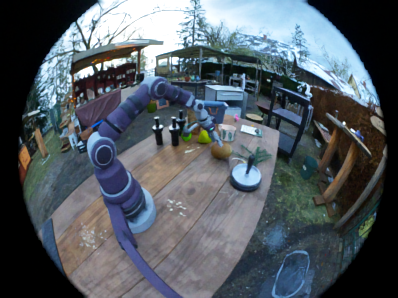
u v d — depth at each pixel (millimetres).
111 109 2697
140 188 339
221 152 585
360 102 544
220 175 550
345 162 788
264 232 998
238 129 902
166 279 210
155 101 3190
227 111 1791
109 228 305
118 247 260
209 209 420
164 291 108
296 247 767
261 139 811
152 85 255
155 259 261
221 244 318
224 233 349
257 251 844
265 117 3459
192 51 4862
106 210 359
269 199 1317
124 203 276
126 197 276
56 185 1015
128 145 2062
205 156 647
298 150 2170
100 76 2382
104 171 230
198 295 172
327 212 972
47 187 852
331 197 992
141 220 318
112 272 170
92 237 247
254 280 592
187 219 386
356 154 576
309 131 3113
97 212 339
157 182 502
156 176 528
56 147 1920
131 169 548
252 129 896
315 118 3704
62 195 943
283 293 345
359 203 379
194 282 212
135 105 249
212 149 609
